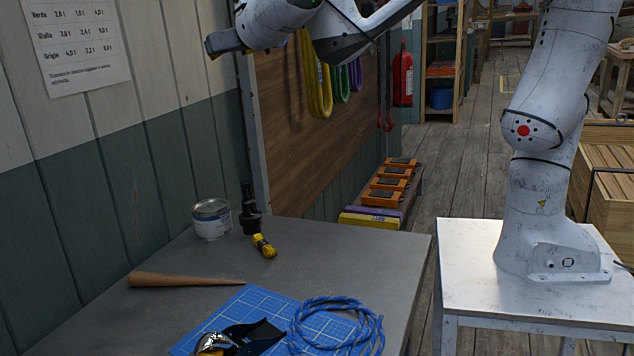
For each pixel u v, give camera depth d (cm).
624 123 319.8
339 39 73.0
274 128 163.6
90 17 89.0
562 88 74.6
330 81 195.0
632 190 251.8
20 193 78.5
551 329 80.4
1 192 75.5
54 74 82.7
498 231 108.6
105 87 93.8
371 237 108.3
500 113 539.9
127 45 98.8
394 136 387.0
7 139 75.8
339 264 98.1
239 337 77.3
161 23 107.9
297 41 176.9
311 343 74.6
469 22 793.5
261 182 150.1
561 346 122.3
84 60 88.4
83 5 87.3
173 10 111.6
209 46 81.3
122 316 86.5
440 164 391.9
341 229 113.2
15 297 79.2
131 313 87.2
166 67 110.7
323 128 212.2
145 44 103.5
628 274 89.4
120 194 99.8
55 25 82.2
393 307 83.2
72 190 88.2
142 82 103.5
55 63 82.7
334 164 231.8
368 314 80.6
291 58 172.8
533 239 87.6
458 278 91.8
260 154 146.8
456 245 103.9
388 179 282.8
